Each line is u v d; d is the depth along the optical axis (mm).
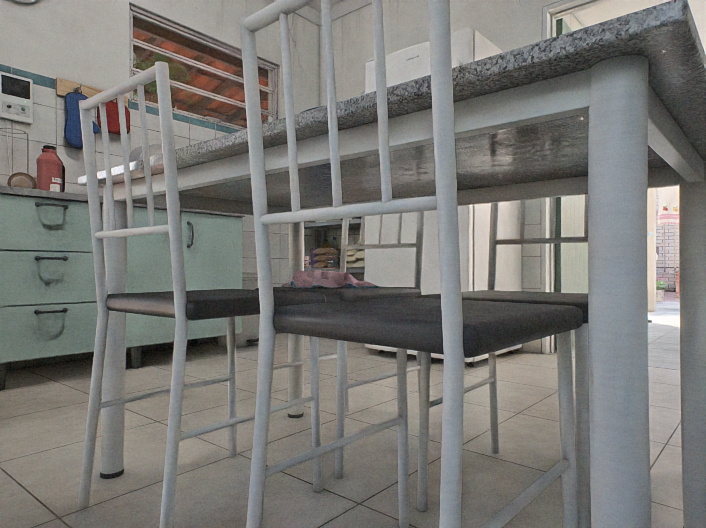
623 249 485
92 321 2359
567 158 938
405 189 1306
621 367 484
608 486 491
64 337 2268
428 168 1030
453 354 521
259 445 723
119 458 1252
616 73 489
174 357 888
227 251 2937
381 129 565
